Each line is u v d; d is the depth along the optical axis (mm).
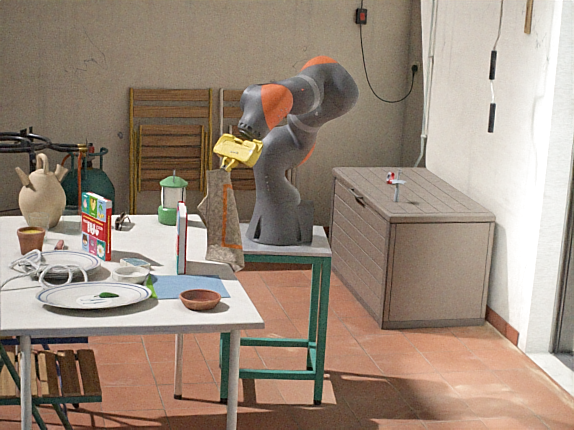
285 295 6006
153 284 3743
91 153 6300
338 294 6062
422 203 5679
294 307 5837
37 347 5154
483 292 5656
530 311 5326
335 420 4584
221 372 4654
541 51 5172
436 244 5533
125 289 3637
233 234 4002
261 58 6695
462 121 6083
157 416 4538
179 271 3857
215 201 3983
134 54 6534
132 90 6563
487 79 5760
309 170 6934
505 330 5585
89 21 6432
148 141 6609
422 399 4818
